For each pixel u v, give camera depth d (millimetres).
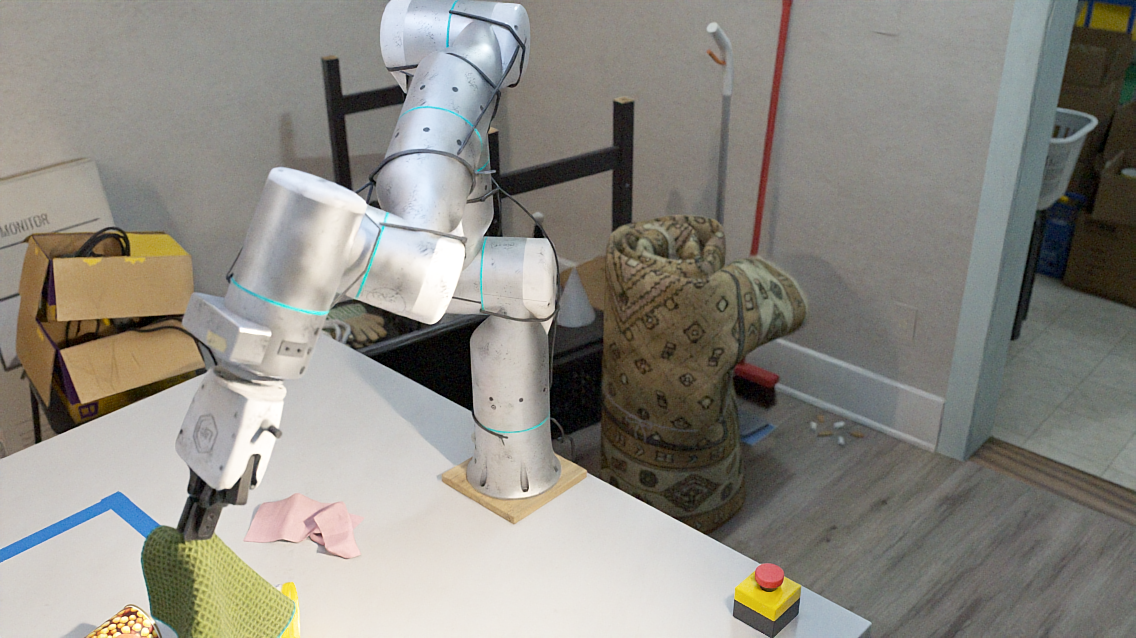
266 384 1117
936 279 3052
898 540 2867
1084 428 3327
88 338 2851
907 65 2890
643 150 3609
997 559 2797
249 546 1721
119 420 2047
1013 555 2811
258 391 1085
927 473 3129
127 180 3265
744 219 3429
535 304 1650
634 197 3709
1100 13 5782
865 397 3327
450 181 1224
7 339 2944
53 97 3029
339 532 1711
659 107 3501
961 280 3002
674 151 3522
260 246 1047
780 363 3504
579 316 3281
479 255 1644
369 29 3752
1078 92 4417
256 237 1051
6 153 2981
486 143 1544
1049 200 3452
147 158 3291
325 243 1051
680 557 1689
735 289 2587
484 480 1817
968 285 2973
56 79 3020
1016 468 3138
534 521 1770
